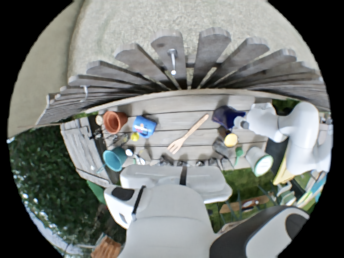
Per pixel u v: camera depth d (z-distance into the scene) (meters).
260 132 0.374
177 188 0.096
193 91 0.360
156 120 0.554
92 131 0.714
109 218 2.533
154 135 0.587
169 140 0.580
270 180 1.375
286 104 0.867
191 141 0.557
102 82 0.332
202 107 0.486
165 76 0.454
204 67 0.329
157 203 0.075
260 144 0.475
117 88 0.556
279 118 0.230
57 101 0.292
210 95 0.457
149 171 0.180
